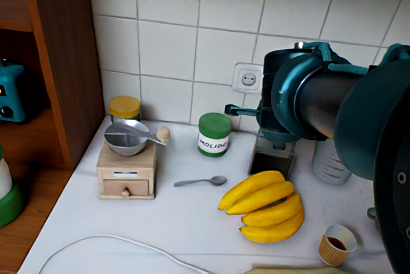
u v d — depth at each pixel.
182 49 0.841
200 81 0.892
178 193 0.765
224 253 0.654
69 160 0.775
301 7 0.756
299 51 0.333
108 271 0.606
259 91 0.884
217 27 0.799
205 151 0.868
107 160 0.694
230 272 0.624
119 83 0.918
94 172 0.797
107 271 0.606
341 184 0.838
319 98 0.258
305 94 0.285
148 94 0.932
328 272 0.583
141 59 0.868
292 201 0.686
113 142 0.719
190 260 0.636
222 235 0.686
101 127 0.937
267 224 0.658
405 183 0.127
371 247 0.696
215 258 0.644
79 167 0.806
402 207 0.128
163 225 0.693
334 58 0.304
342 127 0.193
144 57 0.863
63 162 0.790
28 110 0.878
